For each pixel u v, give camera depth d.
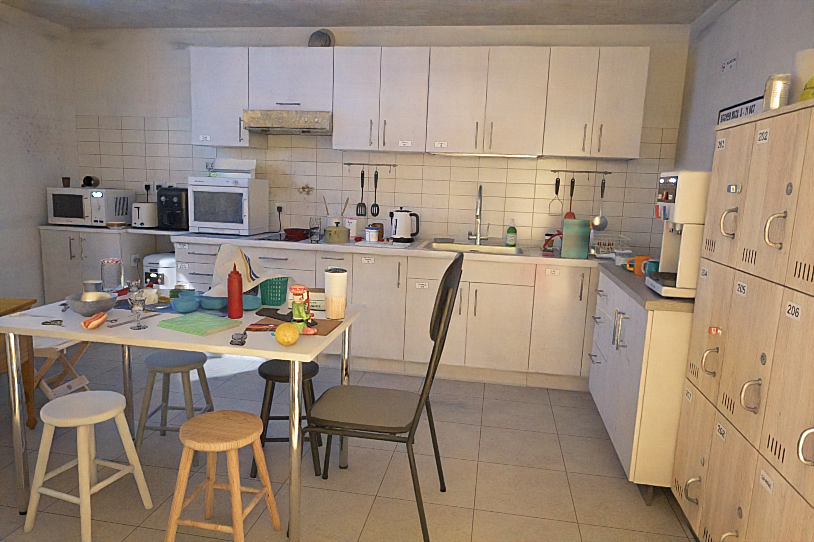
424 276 3.554
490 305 3.510
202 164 4.311
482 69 3.535
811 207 1.364
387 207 4.114
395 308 3.620
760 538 1.502
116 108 4.364
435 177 4.019
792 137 1.476
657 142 3.730
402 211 3.879
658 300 2.171
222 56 3.812
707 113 3.191
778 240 1.514
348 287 3.653
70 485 2.281
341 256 3.628
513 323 3.503
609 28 3.669
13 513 2.082
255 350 1.748
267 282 2.426
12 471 2.369
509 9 3.435
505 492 2.357
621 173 3.799
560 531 2.103
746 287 1.684
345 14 3.672
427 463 2.575
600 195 3.845
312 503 2.222
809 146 1.391
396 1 3.368
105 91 4.358
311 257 3.665
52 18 4.052
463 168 3.975
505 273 3.462
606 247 3.599
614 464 2.635
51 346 2.874
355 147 3.752
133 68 4.288
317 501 2.237
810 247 1.357
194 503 2.190
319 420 1.953
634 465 2.272
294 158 4.177
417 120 3.654
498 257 3.415
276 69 3.762
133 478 2.352
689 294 2.172
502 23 3.735
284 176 4.213
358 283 3.637
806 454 1.315
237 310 2.108
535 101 3.511
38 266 4.170
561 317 3.445
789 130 1.494
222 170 4.062
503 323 3.514
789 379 1.411
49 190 4.102
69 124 4.375
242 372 3.675
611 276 2.823
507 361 3.547
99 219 4.076
